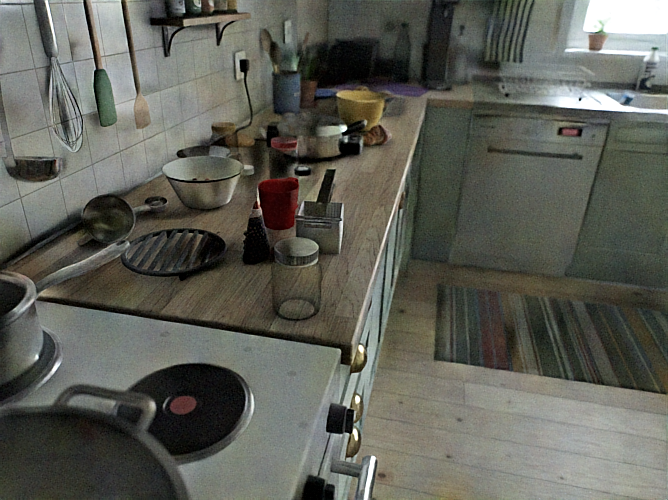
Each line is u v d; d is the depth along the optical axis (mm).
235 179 1122
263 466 528
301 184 1292
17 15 843
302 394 623
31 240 932
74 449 431
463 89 2630
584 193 2460
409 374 2026
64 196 1001
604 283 2712
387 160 1494
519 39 2720
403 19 2829
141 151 1240
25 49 867
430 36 2574
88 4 918
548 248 2617
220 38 1561
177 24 1195
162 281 852
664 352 2187
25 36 864
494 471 1626
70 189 1015
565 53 2729
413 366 2070
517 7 2648
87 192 1066
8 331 590
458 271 2787
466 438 1743
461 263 2838
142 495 416
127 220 1006
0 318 580
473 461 1658
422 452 1685
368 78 2806
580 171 2421
